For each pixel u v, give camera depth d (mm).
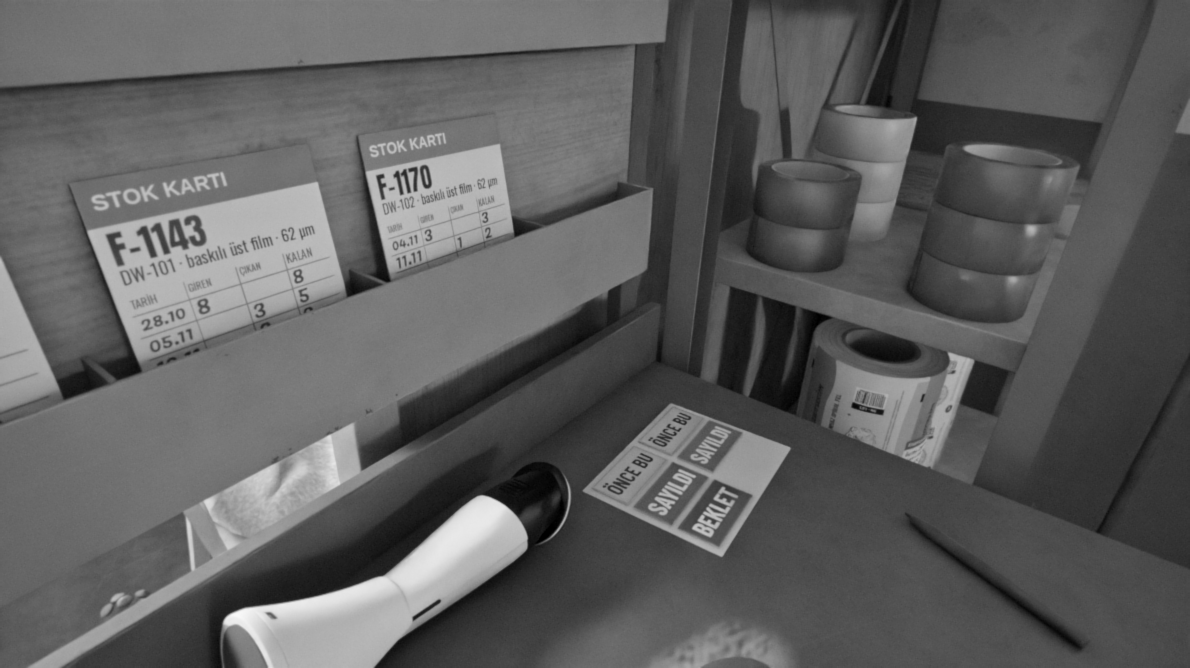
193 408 296
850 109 813
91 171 266
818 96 1100
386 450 507
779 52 767
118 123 268
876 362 719
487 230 442
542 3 391
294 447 347
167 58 246
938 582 474
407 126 383
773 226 694
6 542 251
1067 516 1423
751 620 439
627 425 630
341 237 370
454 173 414
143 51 239
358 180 368
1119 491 1259
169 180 288
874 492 559
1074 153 1192
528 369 673
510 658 407
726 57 646
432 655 407
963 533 519
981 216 575
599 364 642
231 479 322
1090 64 1134
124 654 338
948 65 1261
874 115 811
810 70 1036
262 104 313
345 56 302
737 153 914
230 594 379
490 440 537
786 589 464
